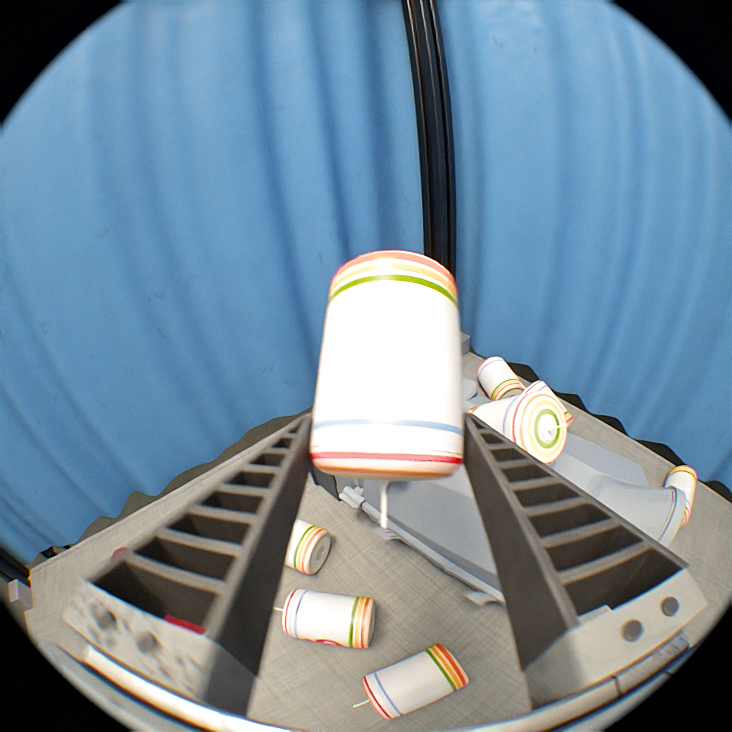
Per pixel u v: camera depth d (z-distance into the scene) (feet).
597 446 0.831
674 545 0.668
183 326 1.092
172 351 1.085
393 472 0.281
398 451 0.278
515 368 2.128
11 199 0.392
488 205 1.367
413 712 0.484
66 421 0.857
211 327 1.205
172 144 0.769
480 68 0.945
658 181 0.665
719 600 0.314
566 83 0.735
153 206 0.829
